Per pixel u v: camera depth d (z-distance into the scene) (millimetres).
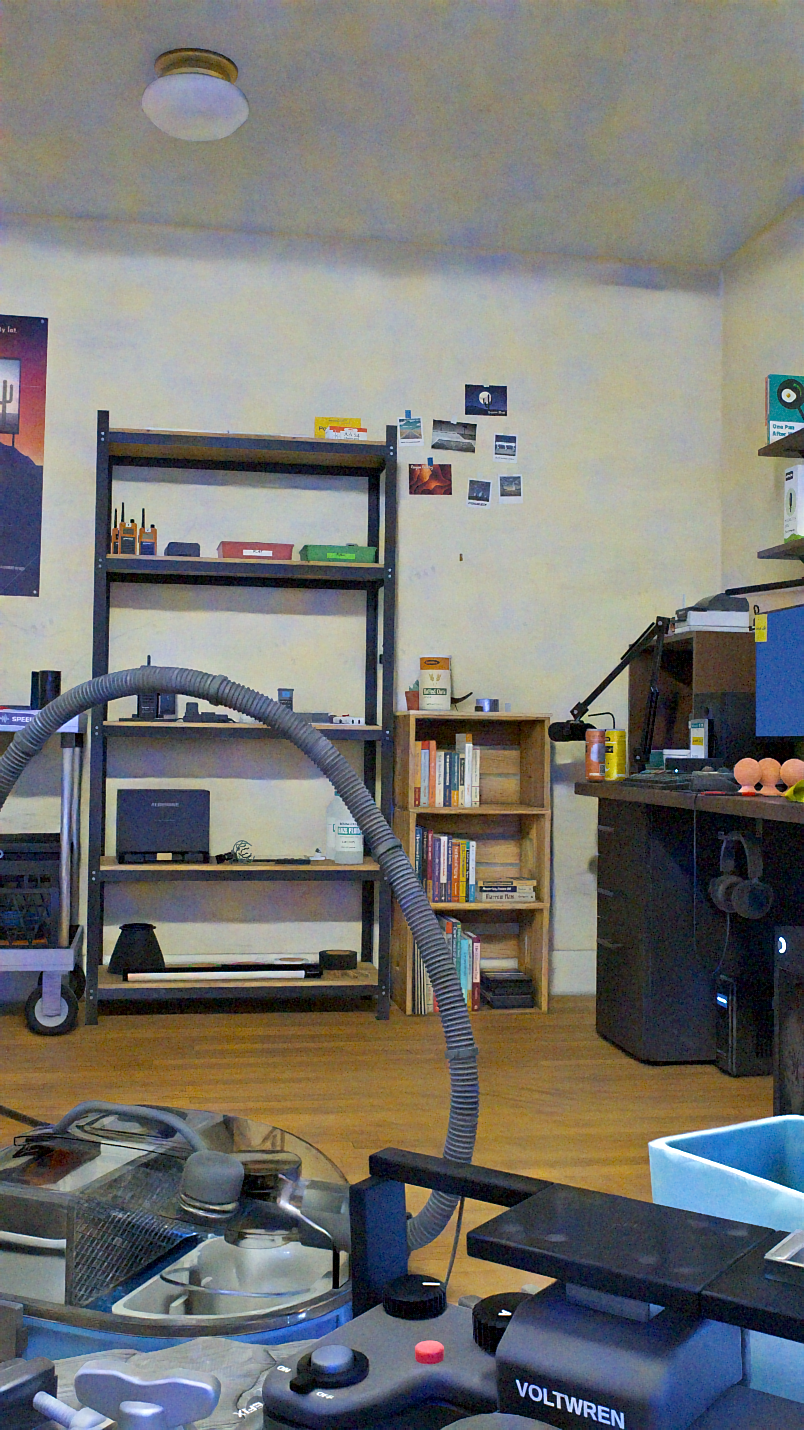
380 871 4233
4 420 4447
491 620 4699
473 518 4697
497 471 4715
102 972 4297
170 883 4503
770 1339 455
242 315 4585
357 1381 326
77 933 4214
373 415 4649
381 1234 380
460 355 4703
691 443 4832
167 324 4543
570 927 4720
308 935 4572
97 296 4508
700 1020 3657
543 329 4754
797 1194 445
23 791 4433
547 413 4749
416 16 3211
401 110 3691
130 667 4498
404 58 3410
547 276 4760
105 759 4456
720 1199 470
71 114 3741
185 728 4149
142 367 4527
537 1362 308
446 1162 377
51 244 4488
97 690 1618
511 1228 327
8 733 4430
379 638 4629
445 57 3402
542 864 4395
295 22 3246
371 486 4620
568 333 4768
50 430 4474
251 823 4550
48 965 3886
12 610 4441
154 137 3878
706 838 3671
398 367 4667
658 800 3383
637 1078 3523
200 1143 1566
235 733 4173
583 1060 3717
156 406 4531
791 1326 277
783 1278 292
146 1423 398
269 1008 4380
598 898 4016
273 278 4604
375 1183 380
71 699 1631
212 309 4569
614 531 4778
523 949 4591
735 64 3413
